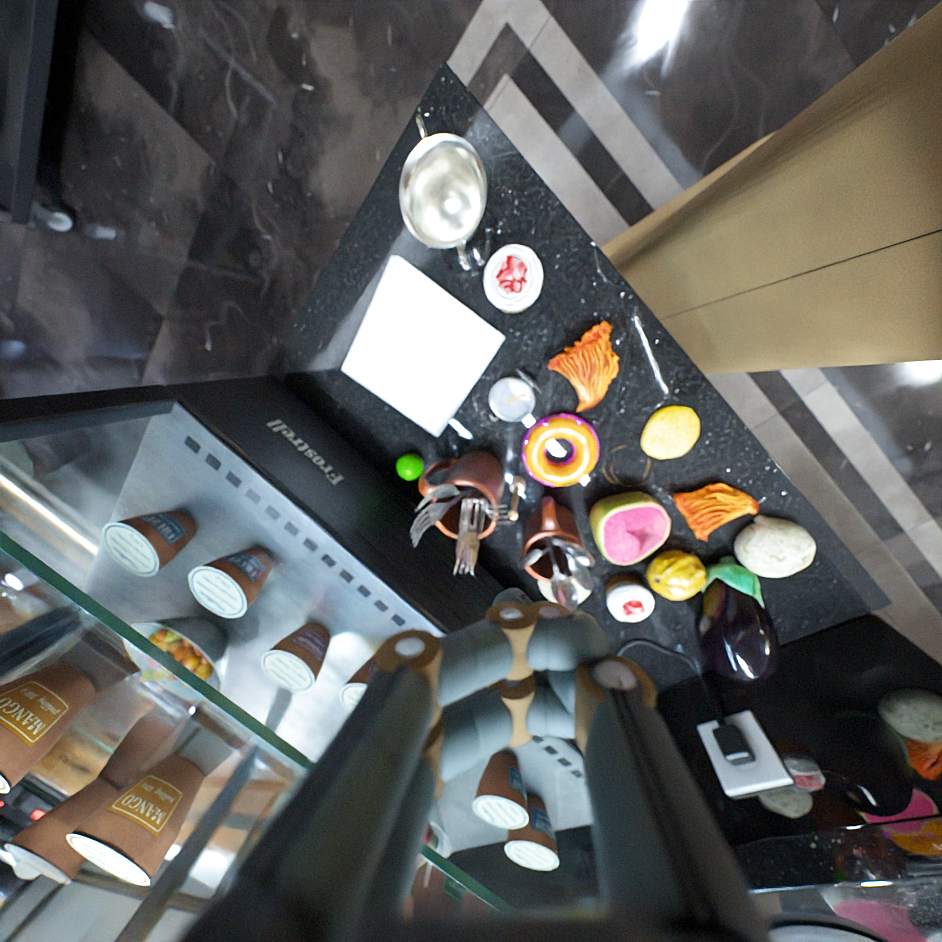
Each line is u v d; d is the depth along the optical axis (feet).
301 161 3.088
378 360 1.433
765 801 1.308
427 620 1.272
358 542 1.254
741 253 1.017
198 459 1.179
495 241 1.221
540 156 2.730
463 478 1.204
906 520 3.232
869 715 1.272
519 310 1.216
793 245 0.859
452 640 0.238
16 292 4.310
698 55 2.344
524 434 1.483
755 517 1.419
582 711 0.230
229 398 1.263
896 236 0.660
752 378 3.033
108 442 5.038
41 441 5.337
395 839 0.172
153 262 3.769
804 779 1.276
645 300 1.652
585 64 2.474
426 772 0.209
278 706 1.744
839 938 1.121
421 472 1.581
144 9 2.883
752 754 1.384
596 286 1.212
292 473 1.244
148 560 1.156
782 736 1.406
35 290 4.238
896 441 2.997
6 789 0.715
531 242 1.200
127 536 1.127
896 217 0.646
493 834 1.812
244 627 1.526
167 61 2.996
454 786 1.698
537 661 0.254
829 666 1.457
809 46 2.230
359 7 2.602
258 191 3.261
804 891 1.099
